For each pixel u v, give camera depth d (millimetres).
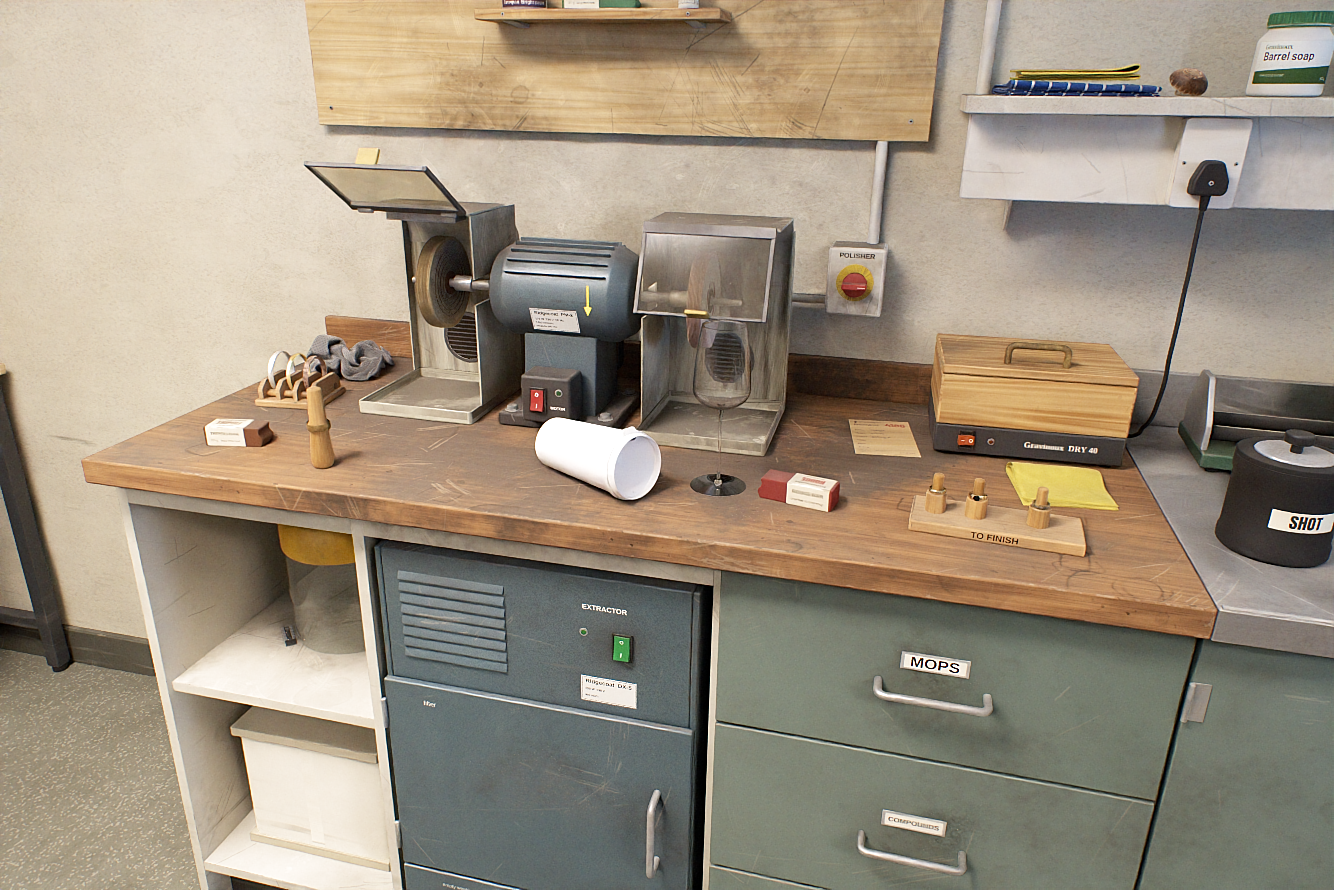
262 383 1535
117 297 1974
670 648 1227
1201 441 1328
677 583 1209
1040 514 1107
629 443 1189
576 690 1292
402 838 1464
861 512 1186
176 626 1511
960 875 1214
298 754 1581
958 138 1452
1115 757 1099
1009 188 1304
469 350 1651
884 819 1213
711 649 1215
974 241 1498
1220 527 1121
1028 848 1174
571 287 1374
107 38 1770
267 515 1329
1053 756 1120
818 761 1210
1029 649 1080
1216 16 1315
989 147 1293
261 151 1769
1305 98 1138
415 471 1292
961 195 1323
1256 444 1095
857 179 1511
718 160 1557
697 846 1381
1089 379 1292
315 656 1582
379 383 1664
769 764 1232
